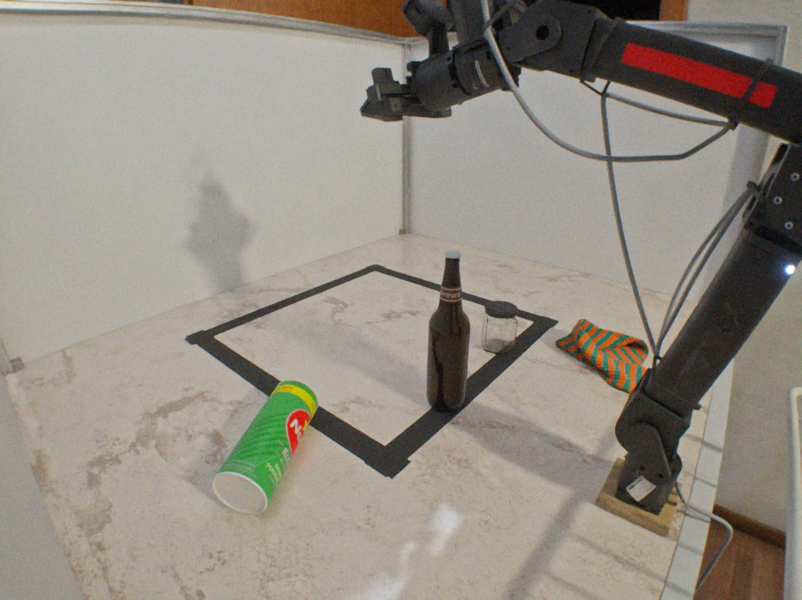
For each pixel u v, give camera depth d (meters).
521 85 1.097
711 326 0.344
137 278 0.851
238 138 0.948
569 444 0.558
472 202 1.317
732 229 0.887
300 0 1.075
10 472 0.313
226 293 1.018
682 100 0.306
